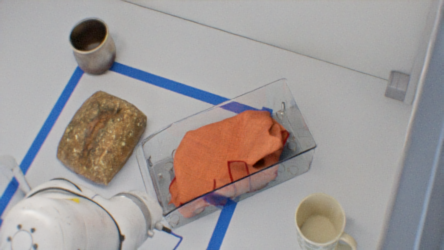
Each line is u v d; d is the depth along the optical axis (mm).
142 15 1356
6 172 1076
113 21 1354
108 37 1228
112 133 1118
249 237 1079
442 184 261
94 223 638
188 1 1284
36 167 1187
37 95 1273
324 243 979
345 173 1123
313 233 1064
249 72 1254
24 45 1343
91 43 1303
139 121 1162
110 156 1113
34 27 1366
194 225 1099
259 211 1101
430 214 255
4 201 1157
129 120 1146
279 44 1270
